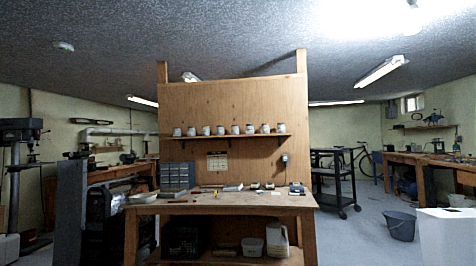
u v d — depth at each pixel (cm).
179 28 179.8
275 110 226.8
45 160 383.7
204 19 167.4
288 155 224.1
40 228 378.1
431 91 462.4
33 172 367.9
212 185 229.2
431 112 463.4
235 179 232.2
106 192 222.4
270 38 201.0
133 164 492.1
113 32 187.2
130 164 504.3
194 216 233.4
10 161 342.2
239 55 237.4
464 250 169.4
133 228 183.4
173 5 151.1
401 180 495.6
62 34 193.1
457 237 168.3
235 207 171.0
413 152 488.1
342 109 677.0
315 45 221.5
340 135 676.7
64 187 212.8
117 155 530.8
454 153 345.7
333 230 320.2
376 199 471.7
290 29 186.9
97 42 205.6
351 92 471.0
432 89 459.7
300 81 223.5
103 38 197.9
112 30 184.1
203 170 237.7
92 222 227.6
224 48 218.5
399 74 350.5
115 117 528.9
